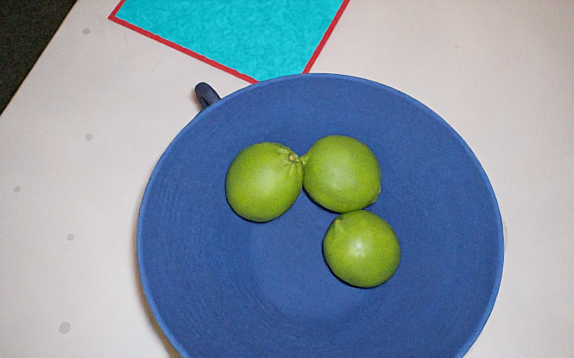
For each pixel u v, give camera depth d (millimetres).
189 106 580
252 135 440
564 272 509
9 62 1469
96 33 616
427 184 427
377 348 392
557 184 542
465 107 575
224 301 414
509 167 549
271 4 624
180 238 405
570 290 503
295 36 608
